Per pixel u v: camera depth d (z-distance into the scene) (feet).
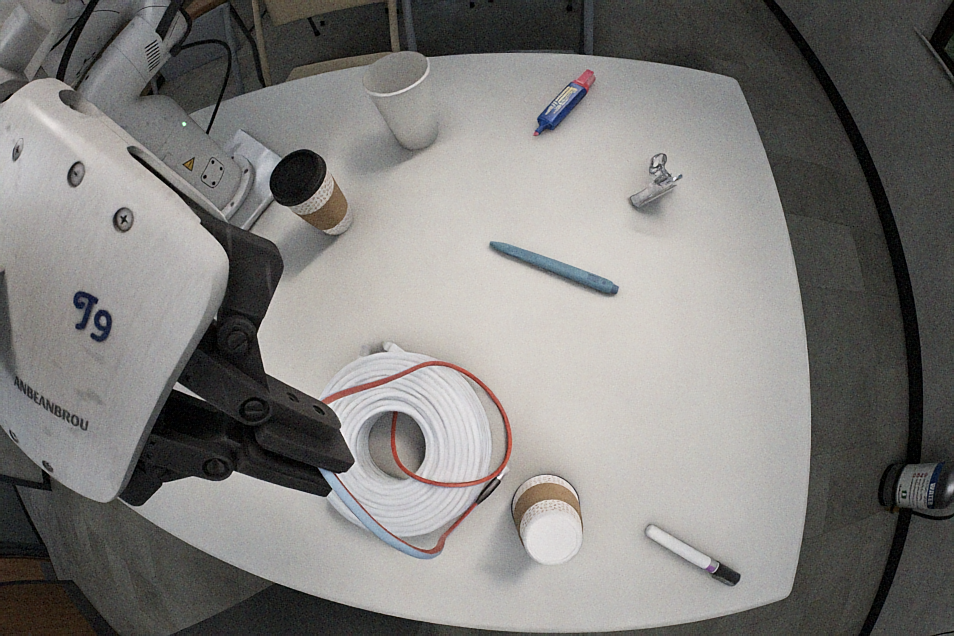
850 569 2.616
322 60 5.135
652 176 1.254
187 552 3.309
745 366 1.159
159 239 0.192
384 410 1.052
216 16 2.085
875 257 3.594
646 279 1.264
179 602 3.091
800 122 4.207
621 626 0.975
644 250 1.291
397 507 0.969
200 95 5.440
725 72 4.499
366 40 5.160
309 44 5.344
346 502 0.389
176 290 0.214
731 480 1.069
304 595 2.823
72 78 0.422
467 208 1.381
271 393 0.351
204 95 5.408
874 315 3.411
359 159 1.488
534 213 1.356
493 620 1.016
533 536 0.769
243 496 1.169
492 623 1.013
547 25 4.914
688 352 1.190
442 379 1.056
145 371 0.213
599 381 1.192
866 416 3.126
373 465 1.112
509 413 1.189
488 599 1.038
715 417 1.128
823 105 4.304
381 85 1.267
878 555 2.545
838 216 3.785
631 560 1.036
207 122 1.715
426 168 1.444
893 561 2.298
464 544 1.092
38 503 3.422
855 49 3.038
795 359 1.145
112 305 0.177
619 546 1.053
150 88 5.538
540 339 1.240
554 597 1.025
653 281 1.260
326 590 1.067
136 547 3.306
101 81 0.539
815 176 3.955
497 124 1.477
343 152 1.508
